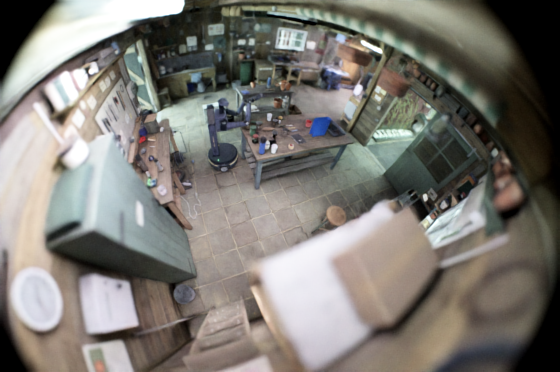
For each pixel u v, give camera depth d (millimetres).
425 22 111
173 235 1636
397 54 2051
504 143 947
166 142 2017
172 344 1194
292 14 1361
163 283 1683
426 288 534
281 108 3819
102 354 415
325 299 542
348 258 499
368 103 3299
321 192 3031
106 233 563
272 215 2679
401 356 278
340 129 2761
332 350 448
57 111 415
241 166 3078
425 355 220
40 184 366
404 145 4566
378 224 726
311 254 620
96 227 498
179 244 1747
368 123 3546
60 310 298
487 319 135
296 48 4419
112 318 572
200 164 2986
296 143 2403
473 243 494
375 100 3075
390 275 448
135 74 2553
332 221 2126
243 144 2836
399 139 4651
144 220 1040
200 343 923
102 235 546
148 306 1161
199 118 3681
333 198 3004
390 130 4568
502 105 204
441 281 485
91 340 405
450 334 215
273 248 2426
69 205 423
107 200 629
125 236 728
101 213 558
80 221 440
